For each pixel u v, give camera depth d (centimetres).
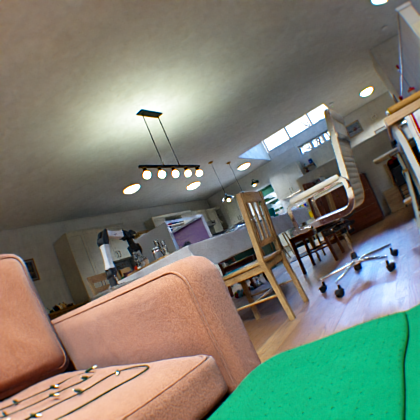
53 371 81.3
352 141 837.7
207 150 653.1
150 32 264.7
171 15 253.5
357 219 520.4
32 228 582.8
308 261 487.7
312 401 28.4
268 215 253.3
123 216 793.3
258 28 322.8
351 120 830.8
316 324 176.2
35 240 578.0
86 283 564.8
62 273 597.0
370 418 20.2
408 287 148.0
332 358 36.5
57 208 569.9
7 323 77.4
